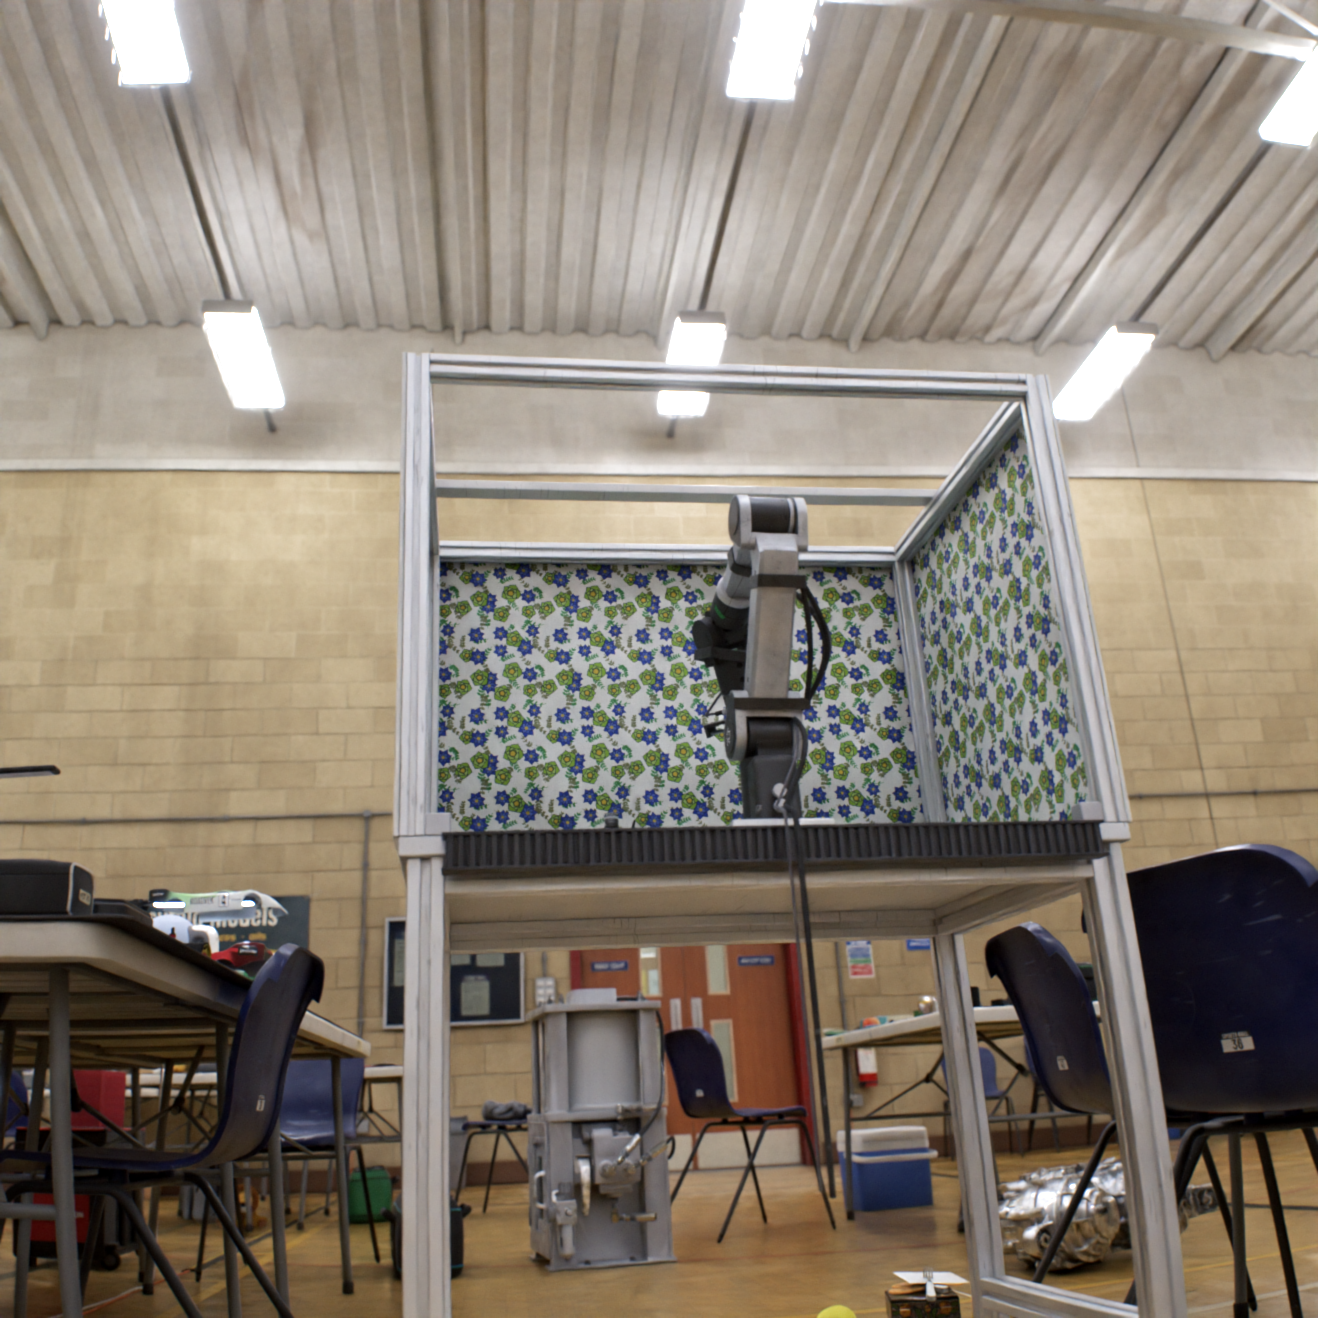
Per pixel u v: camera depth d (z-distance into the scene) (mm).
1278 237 10611
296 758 9856
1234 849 1602
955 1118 1940
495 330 11420
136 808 9582
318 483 10714
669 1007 9674
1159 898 1732
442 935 1379
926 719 2169
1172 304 11639
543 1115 4167
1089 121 9253
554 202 9927
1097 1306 1492
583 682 2133
